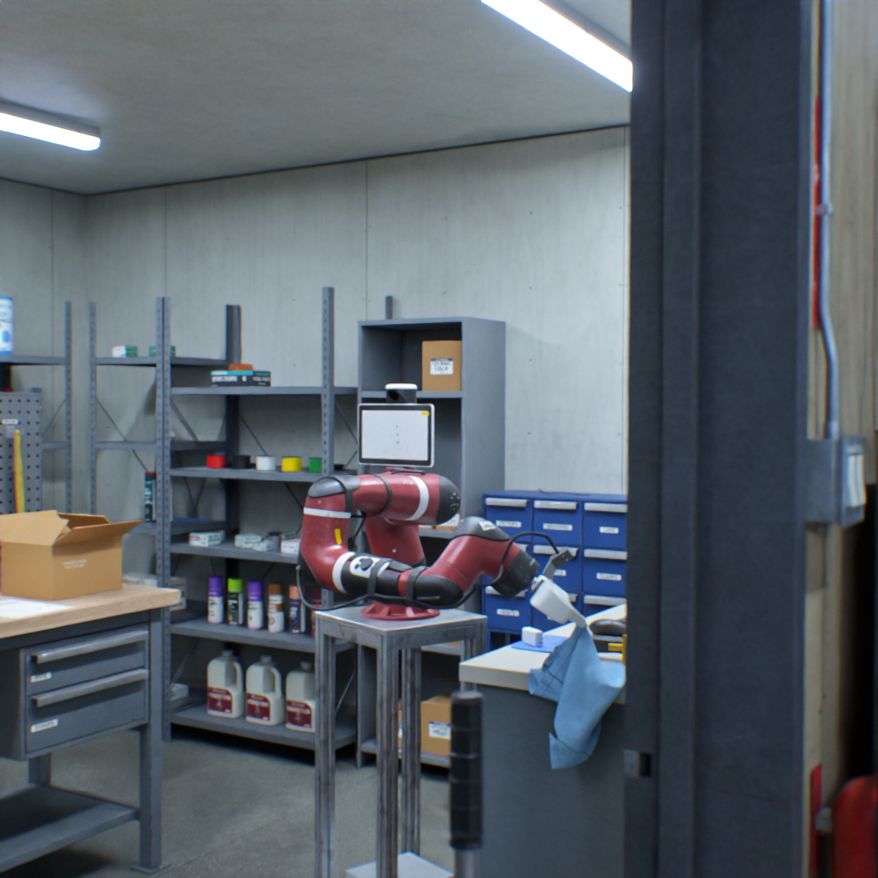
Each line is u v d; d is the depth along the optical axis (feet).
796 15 4.718
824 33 5.048
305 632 16.724
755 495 4.837
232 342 18.411
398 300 16.890
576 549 14.399
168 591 12.416
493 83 13.179
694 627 4.969
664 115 5.013
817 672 5.250
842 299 5.552
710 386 4.928
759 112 4.802
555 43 10.898
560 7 10.455
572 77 12.927
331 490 8.496
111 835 13.460
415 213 16.714
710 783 4.957
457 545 7.671
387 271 16.980
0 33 11.488
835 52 5.358
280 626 16.720
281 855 12.880
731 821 4.913
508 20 11.039
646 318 5.071
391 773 9.621
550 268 15.625
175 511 19.228
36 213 19.306
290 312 17.917
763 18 4.787
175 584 17.749
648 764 5.205
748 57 4.822
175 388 17.064
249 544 16.789
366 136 15.776
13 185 18.911
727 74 4.868
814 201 5.043
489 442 15.581
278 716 16.733
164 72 12.802
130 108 14.351
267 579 18.242
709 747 4.957
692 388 4.918
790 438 4.759
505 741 8.116
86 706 11.646
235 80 13.103
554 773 7.924
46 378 19.532
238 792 14.983
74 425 20.052
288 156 17.052
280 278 18.007
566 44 10.925
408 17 10.966
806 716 5.095
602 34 11.246
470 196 16.242
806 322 4.837
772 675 4.813
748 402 4.846
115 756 16.504
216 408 18.728
